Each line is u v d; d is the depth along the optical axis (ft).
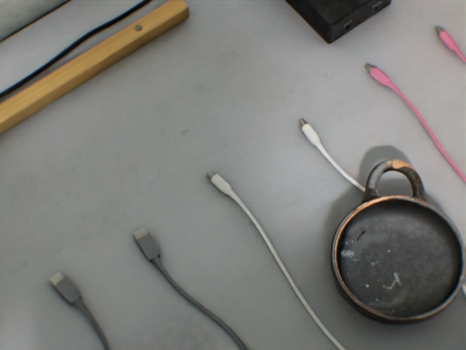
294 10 3.643
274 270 3.172
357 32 3.589
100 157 3.383
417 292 3.074
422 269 3.108
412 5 3.637
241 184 3.318
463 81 3.478
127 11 3.646
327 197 3.286
